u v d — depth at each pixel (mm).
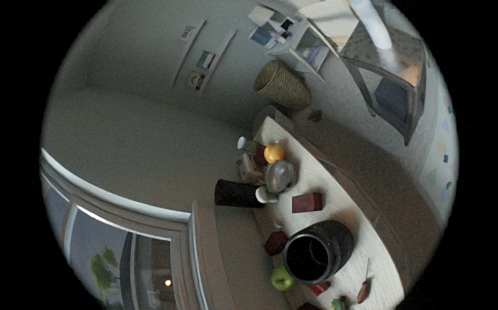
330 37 810
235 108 1454
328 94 1018
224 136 1192
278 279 254
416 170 293
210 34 887
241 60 1145
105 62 533
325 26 639
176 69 934
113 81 742
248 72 1244
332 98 975
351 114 797
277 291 295
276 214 464
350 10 274
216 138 1078
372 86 614
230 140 1183
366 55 244
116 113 599
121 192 319
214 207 526
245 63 1175
